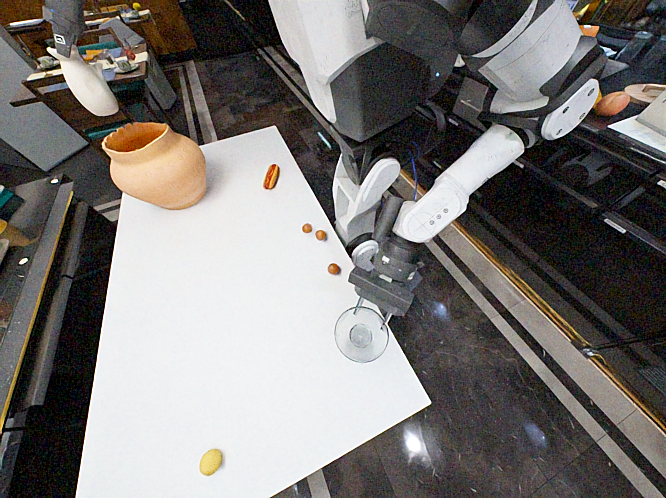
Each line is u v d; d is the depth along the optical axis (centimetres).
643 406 106.4
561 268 114.8
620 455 97.7
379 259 47.4
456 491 94.4
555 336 125.1
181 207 88.1
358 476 98.4
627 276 93.0
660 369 94.4
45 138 231.9
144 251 79.5
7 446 45.3
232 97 316.8
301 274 71.1
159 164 73.0
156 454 48.7
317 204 87.8
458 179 40.4
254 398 53.4
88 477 47.2
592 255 101.0
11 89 206.4
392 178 62.1
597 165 88.6
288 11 33.4
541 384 113.3
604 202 90.8
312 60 34.6
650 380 99.0
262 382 55.1
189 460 47.8
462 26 21.1
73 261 71.6
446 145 150.7
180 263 75.9
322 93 41.9
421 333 129.7
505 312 133.7
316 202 88.4
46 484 48.4
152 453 48.8
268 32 443.9
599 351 113.5
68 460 53.4
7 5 312.5
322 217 83.9
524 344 123.7
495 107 38.8
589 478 94.4
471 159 39.8
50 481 49.1
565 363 117.7
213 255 77.0
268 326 62.6
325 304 65.2
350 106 41.0
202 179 86.8
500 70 28.5
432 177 174.2
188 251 78.5
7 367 47.9
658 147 75.4
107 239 93.6
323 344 59.2
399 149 60.1
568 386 112.2
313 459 46.9
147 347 61.2
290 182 95.9
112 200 208.7
